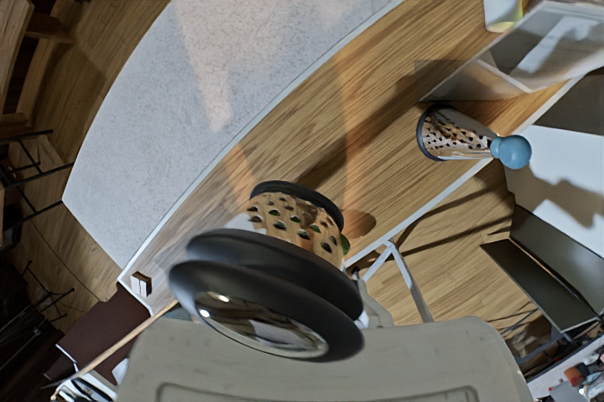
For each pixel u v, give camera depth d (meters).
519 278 0.975
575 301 0.692
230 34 0.386
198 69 0.418
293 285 0.089
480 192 1.301
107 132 0.488
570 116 0.663
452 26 0.321
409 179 0.446
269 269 0.107
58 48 1.210
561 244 0.826
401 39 0.349
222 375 0.092
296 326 0.079
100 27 1.147
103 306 1.125
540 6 0.098
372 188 0.463
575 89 0.786
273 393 0.084
